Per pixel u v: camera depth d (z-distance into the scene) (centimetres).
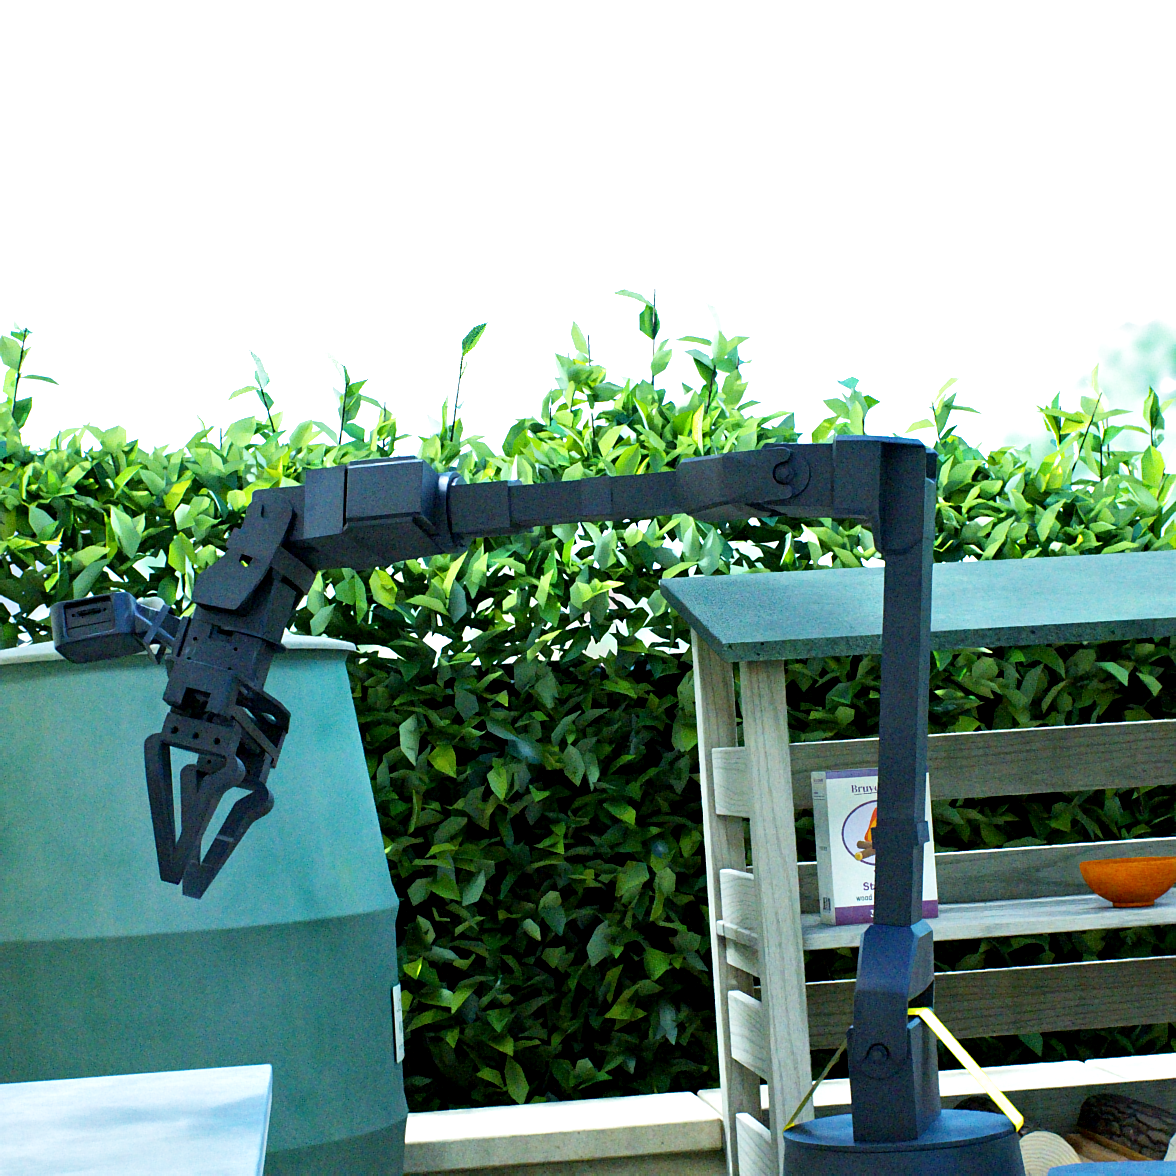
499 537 383.6
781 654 289.2
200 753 140.2
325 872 281.2
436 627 372.5
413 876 386.5
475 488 142.4
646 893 377.3
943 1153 131.1
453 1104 372.5
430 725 388.3
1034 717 396.2
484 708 374.8
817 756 333.2
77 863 271.8
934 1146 131.0
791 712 379.9
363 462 142.8
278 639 146.7
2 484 379.6
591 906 381.1
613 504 140.6
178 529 376.3
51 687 276.4
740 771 308.5
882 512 135.3
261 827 276.7
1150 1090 335.1
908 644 135.9
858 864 307.7
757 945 298.7
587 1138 328.2
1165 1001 336.1
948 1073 356.6
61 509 375.7
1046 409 419.9
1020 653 374.5
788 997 292.9
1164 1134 300.0
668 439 396.7
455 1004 367.5
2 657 277.7
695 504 137.9
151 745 139.6
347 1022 281.4
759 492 135.3
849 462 134.3
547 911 376.8
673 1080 379.5
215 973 271.6
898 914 135.5
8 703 278.3
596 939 378.8
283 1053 274.6
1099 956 397.1
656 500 139.9
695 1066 378.9
